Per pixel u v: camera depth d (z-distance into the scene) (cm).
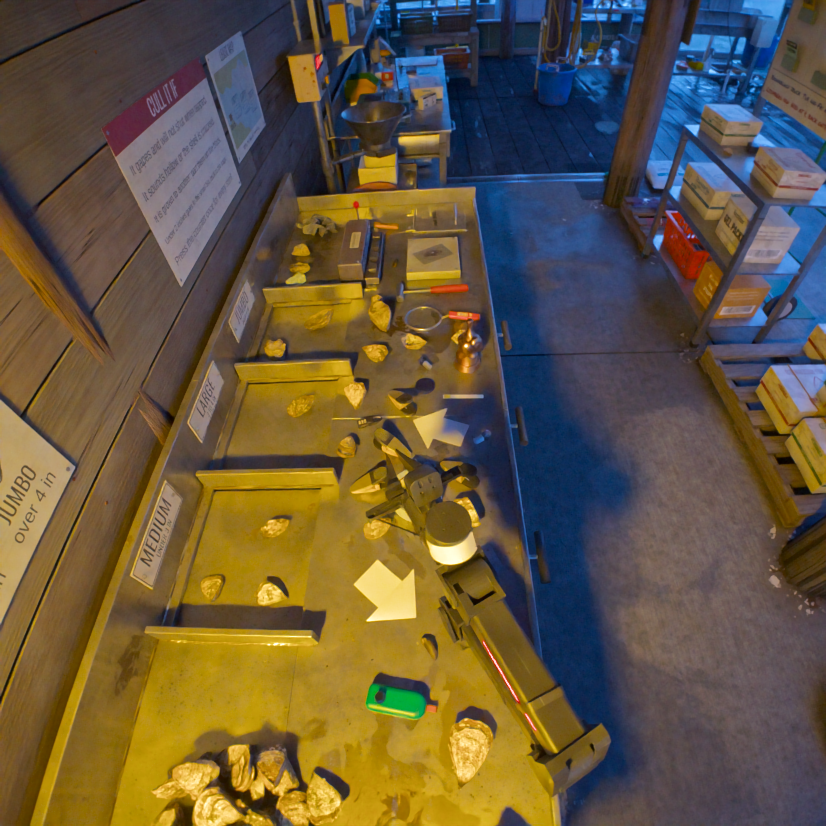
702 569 175.1
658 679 152.7
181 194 105.0
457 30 520.2
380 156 215.6
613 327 264.0
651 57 267.7
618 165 326.7
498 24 646.1
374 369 125.7
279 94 174.1
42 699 62.5
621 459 208.6
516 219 345.3
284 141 180.9
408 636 83.0
